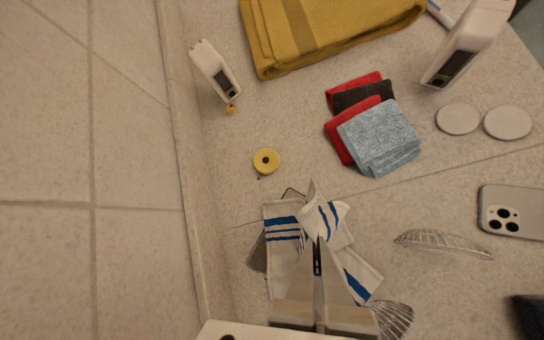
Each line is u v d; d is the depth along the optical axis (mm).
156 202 261
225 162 395
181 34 474
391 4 332
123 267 194
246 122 401
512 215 262
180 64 417
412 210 299
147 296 209
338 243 304
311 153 355
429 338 266
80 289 157
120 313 179
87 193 183
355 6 354
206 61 332
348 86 349
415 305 276
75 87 202
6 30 161
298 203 327
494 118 291
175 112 349
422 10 331
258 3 401
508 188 270
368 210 314
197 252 287
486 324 254
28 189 145
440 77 300
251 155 384
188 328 249
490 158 289
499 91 302
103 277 175
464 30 240
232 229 365
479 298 261
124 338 176
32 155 153
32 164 151
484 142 294
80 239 167
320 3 376
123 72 275
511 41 311
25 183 144
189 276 278
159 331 210
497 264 263
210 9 490
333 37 350
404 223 299
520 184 274
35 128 160
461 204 286
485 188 276
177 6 505
